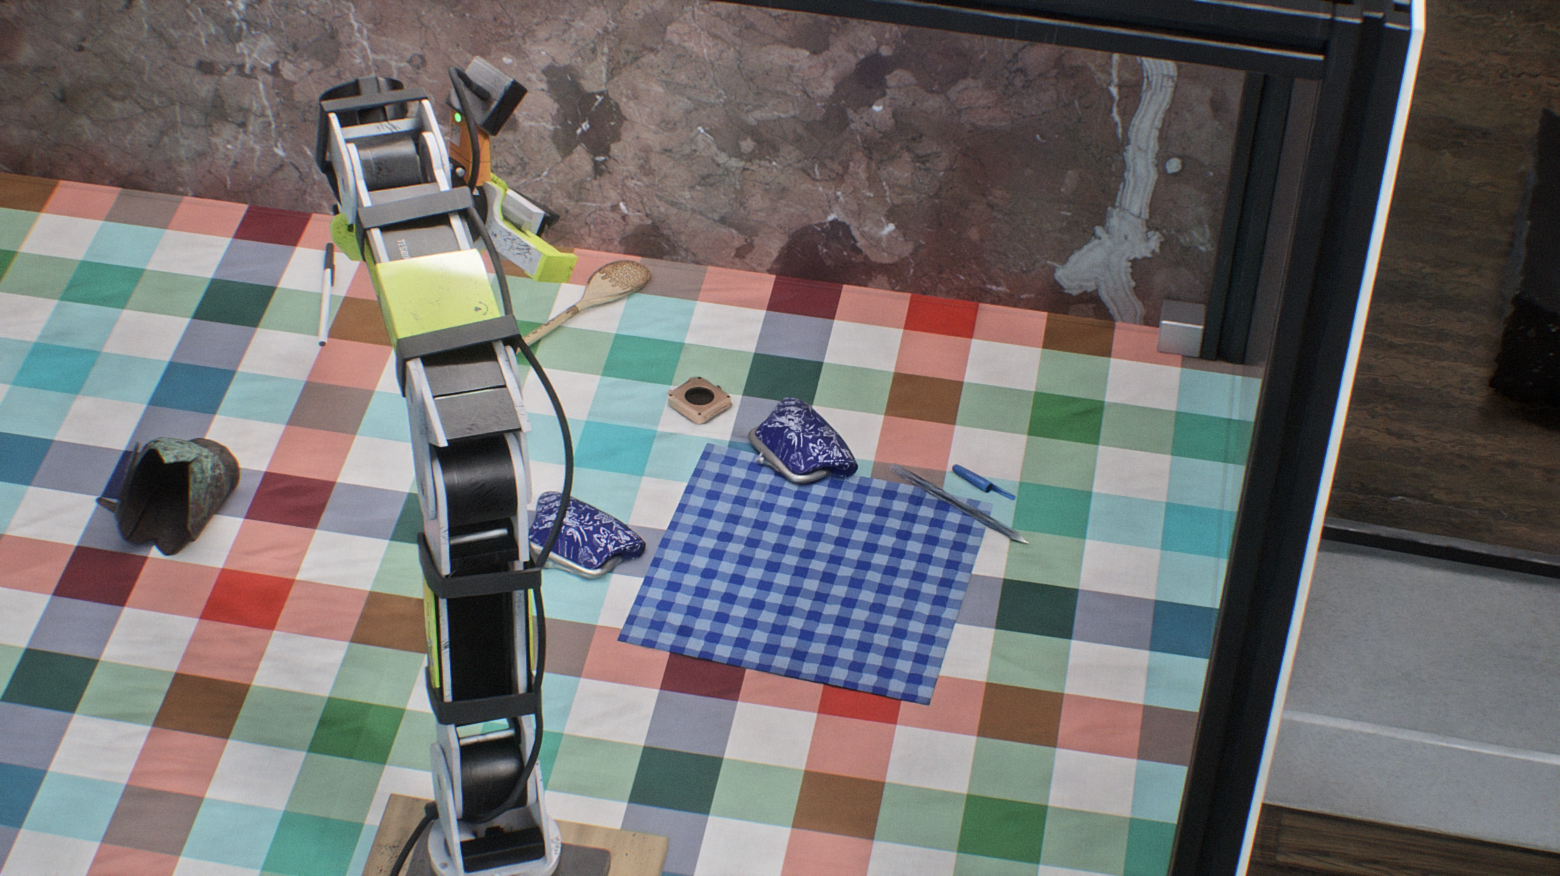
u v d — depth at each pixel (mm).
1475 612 3356
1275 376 1686
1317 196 1608
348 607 2530
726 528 2626
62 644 2479
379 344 2795
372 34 2801
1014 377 2802
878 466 2698
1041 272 2850
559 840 2214
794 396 2766
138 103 2892
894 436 2731
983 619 2556
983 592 2581
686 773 2406
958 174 2796
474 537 2052
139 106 2894
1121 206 2790
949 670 2508
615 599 2553
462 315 2034
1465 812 3526
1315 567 3362
